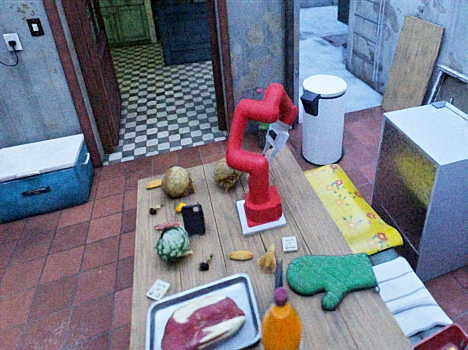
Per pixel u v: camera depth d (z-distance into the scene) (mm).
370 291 1072
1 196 2130
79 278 1867
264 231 1285
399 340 945
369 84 4145
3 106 2312
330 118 2579
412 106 3204
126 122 3360
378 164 2027
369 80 4132
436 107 1953
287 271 1116
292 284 1073
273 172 1597
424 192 1624
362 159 2846
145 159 2828
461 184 1596
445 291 1809
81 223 2212
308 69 4633
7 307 1723
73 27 2428
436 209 1609
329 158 2737
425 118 1852
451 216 1677
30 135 2448
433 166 1536
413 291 1364
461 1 2684
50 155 2281
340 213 1735
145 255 1186
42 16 2202
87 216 2266
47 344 1572
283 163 1659
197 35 4701
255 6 2740
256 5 2740
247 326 974
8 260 1966
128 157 2850
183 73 4490
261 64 2960
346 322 988
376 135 3175
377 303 1038
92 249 2034
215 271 1133
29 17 2177
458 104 2869
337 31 6306
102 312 1703
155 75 4425
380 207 2064
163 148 2971
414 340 1204
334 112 2570
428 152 1571
